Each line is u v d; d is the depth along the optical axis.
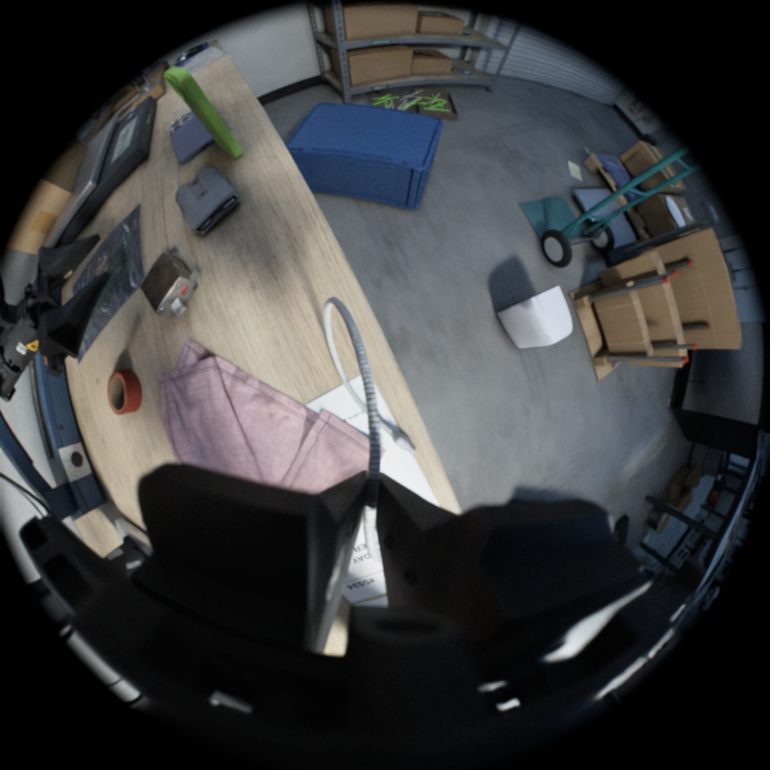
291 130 0.974
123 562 0.175
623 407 1.123
